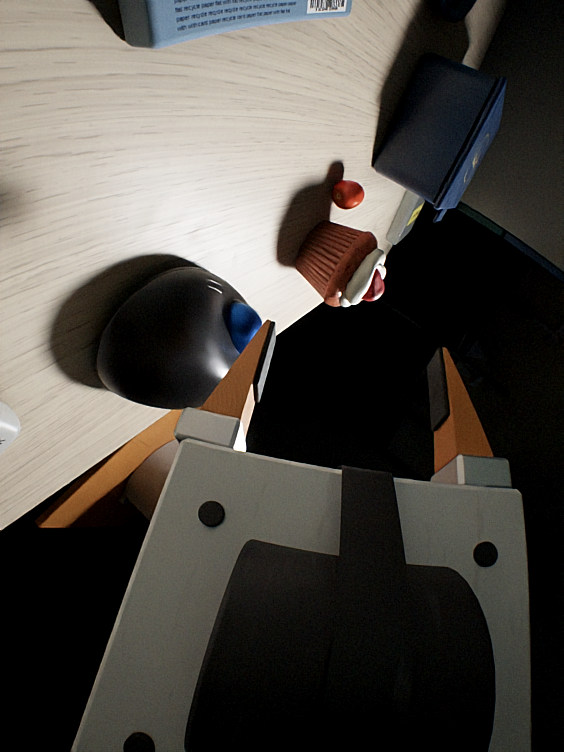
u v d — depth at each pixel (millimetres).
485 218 522
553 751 683
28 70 63
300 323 2279
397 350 1870
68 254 115
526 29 319
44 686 1032
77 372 159
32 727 869
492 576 54
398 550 53
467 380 1642
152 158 117
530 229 472
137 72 87
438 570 53
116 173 109
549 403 1353
